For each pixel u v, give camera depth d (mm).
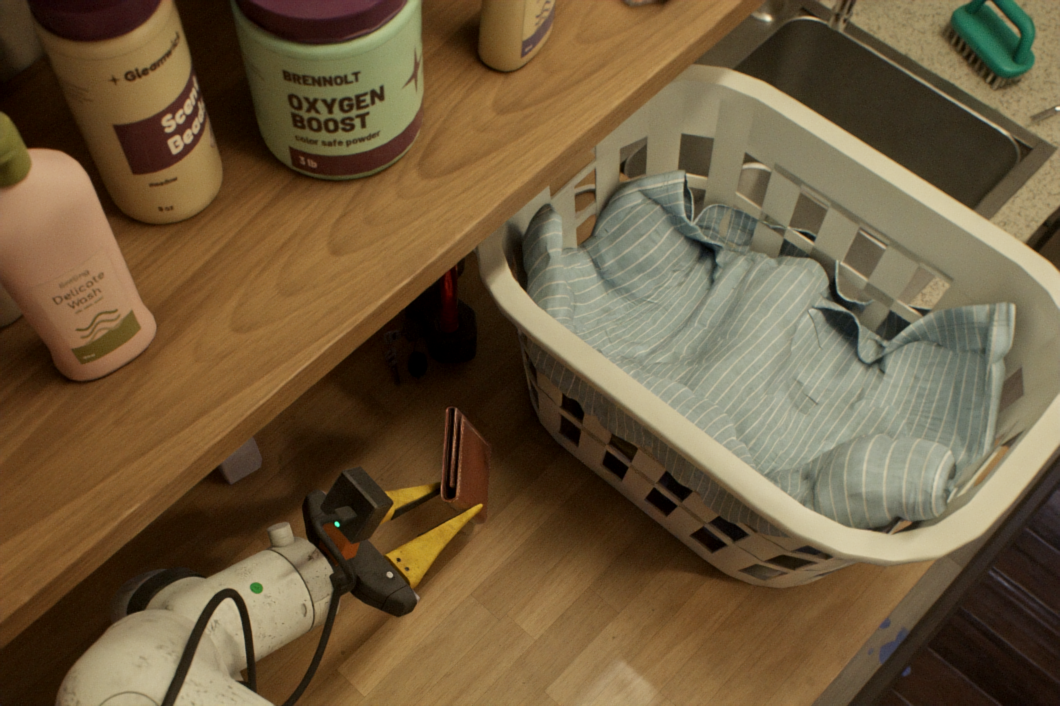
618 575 1020
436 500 1053
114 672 502
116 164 639
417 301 1087
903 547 748
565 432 1077
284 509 1051
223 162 713
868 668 2005
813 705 1979
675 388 834
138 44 561
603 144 939
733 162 975
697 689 975
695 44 759
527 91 735
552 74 741
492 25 708
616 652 989
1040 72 1384
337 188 704
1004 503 761
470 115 727
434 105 731
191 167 657
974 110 1356
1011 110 1359
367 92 635
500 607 1008
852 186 904
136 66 571
